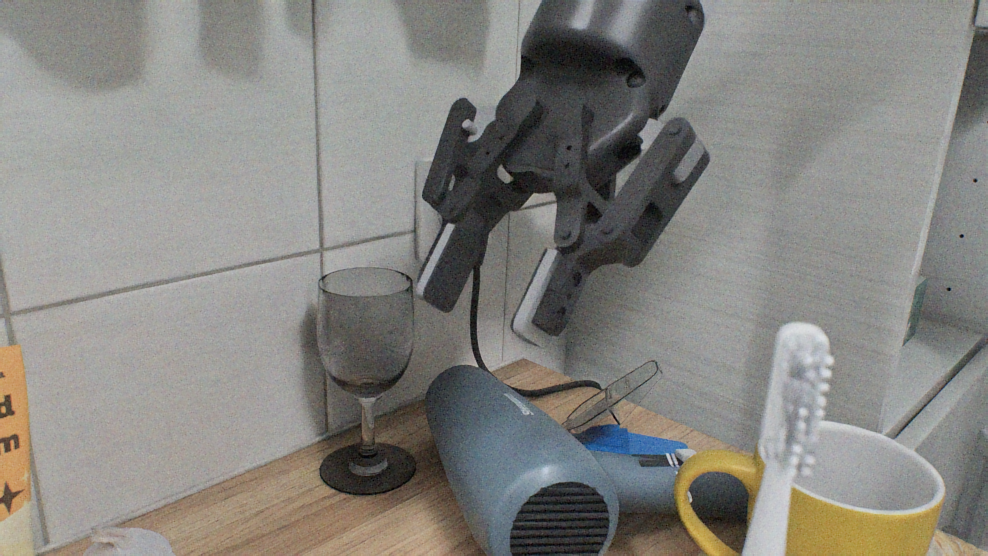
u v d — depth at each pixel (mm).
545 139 343
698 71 642
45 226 418
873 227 571
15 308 417
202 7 449
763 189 624
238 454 547
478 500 430
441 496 532
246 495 524
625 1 324
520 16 643
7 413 366
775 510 178
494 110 380
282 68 496
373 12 535
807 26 574
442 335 671
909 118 539
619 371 768
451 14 587
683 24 335
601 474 429
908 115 539
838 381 614
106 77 421
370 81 548
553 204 739
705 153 313
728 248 657
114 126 431
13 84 390
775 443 169
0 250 406
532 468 416
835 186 584
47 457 450
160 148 452
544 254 316
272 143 505
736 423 687
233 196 494
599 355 782
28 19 388
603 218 305
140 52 431
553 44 335
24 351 427
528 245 726
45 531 463
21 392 368
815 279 610
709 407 703
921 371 766
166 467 508
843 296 597
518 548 416
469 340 699
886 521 350
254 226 510
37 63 396
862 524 352
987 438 599
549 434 446
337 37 520
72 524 472
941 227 881
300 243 540
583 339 792
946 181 868
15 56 388
